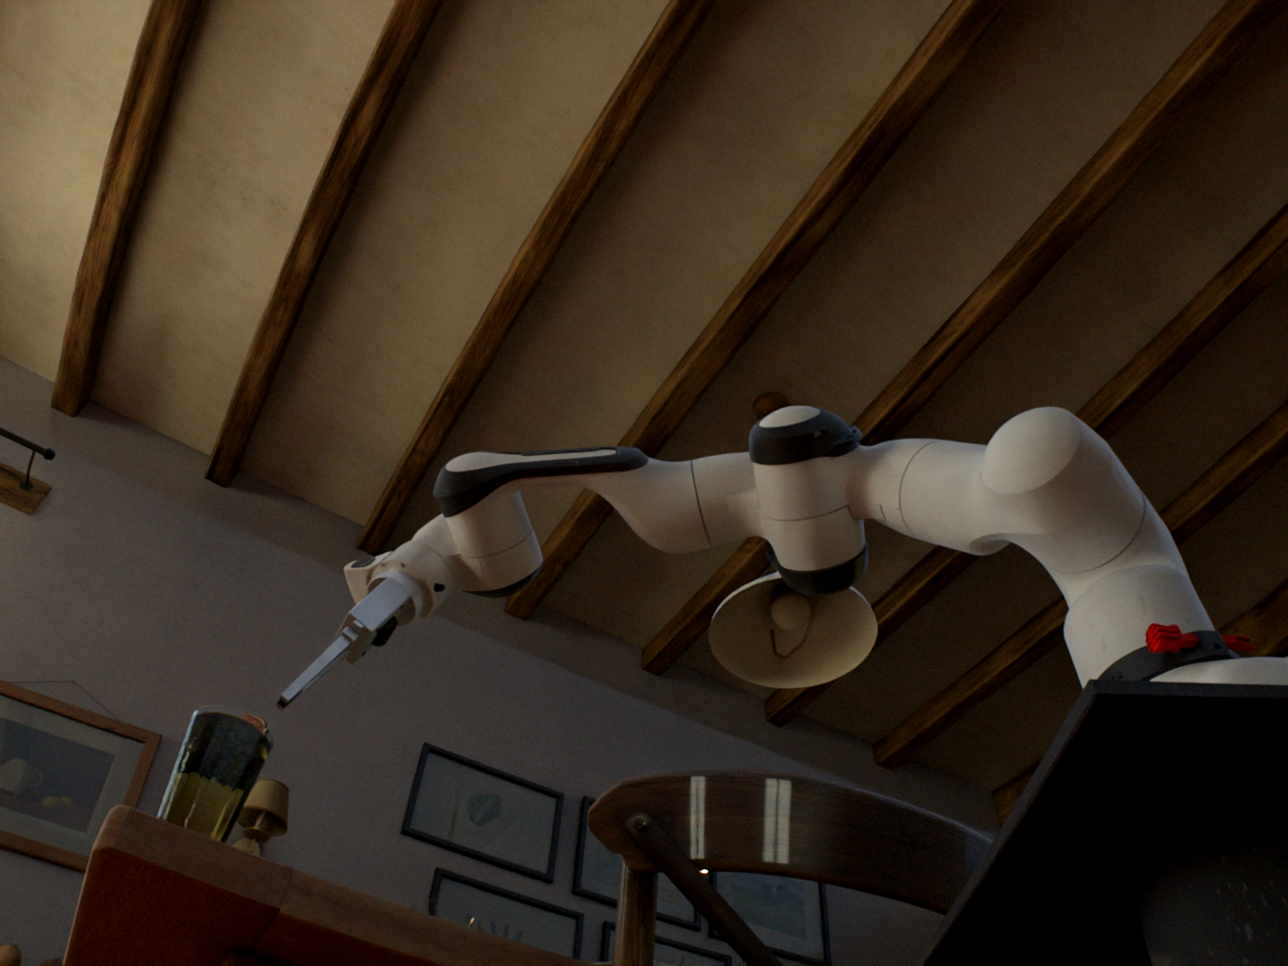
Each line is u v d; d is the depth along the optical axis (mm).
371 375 2850
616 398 2868
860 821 821
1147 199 2369
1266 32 2056
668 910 2803
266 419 2971
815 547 1018
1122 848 524
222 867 721
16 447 2661
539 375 2828
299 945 760
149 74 2156
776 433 1000
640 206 2476
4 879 1884
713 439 2949
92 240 2452
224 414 2965
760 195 2441
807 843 788
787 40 2180
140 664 2441
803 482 999
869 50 2182
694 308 2663
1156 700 435
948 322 2619
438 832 2588
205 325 2753
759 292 2499
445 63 2247
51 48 2210
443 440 2861
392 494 2999
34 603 2375
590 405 2889
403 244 2570
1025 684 3636
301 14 2168
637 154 2385
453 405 2768
